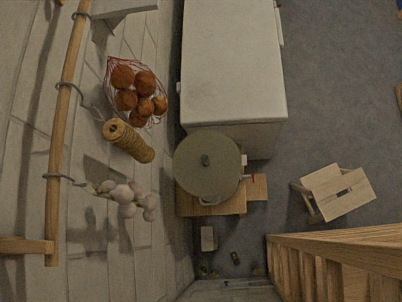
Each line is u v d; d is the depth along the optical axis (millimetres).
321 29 2499
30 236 414
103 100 735
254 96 1401
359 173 1695
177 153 1230
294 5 2558
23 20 389
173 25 1683
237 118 1377
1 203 352
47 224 347
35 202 437
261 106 1390
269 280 1802
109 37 757
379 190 2183
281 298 1329
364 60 2434
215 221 2121
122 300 768
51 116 494
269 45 1467
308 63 2413
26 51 405
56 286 469
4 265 344
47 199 355
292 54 2431
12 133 382
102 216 705
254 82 1418
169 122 1546
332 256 534
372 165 2225
